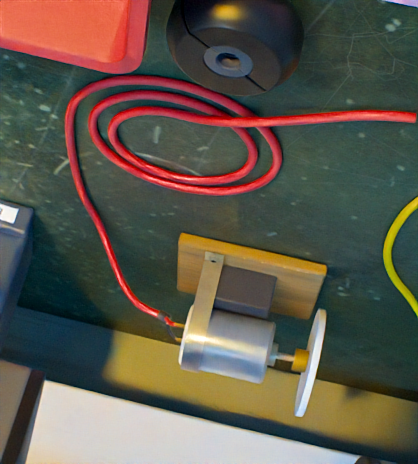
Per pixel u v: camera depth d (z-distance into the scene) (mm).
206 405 540
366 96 289
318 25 264
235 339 398
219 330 399
